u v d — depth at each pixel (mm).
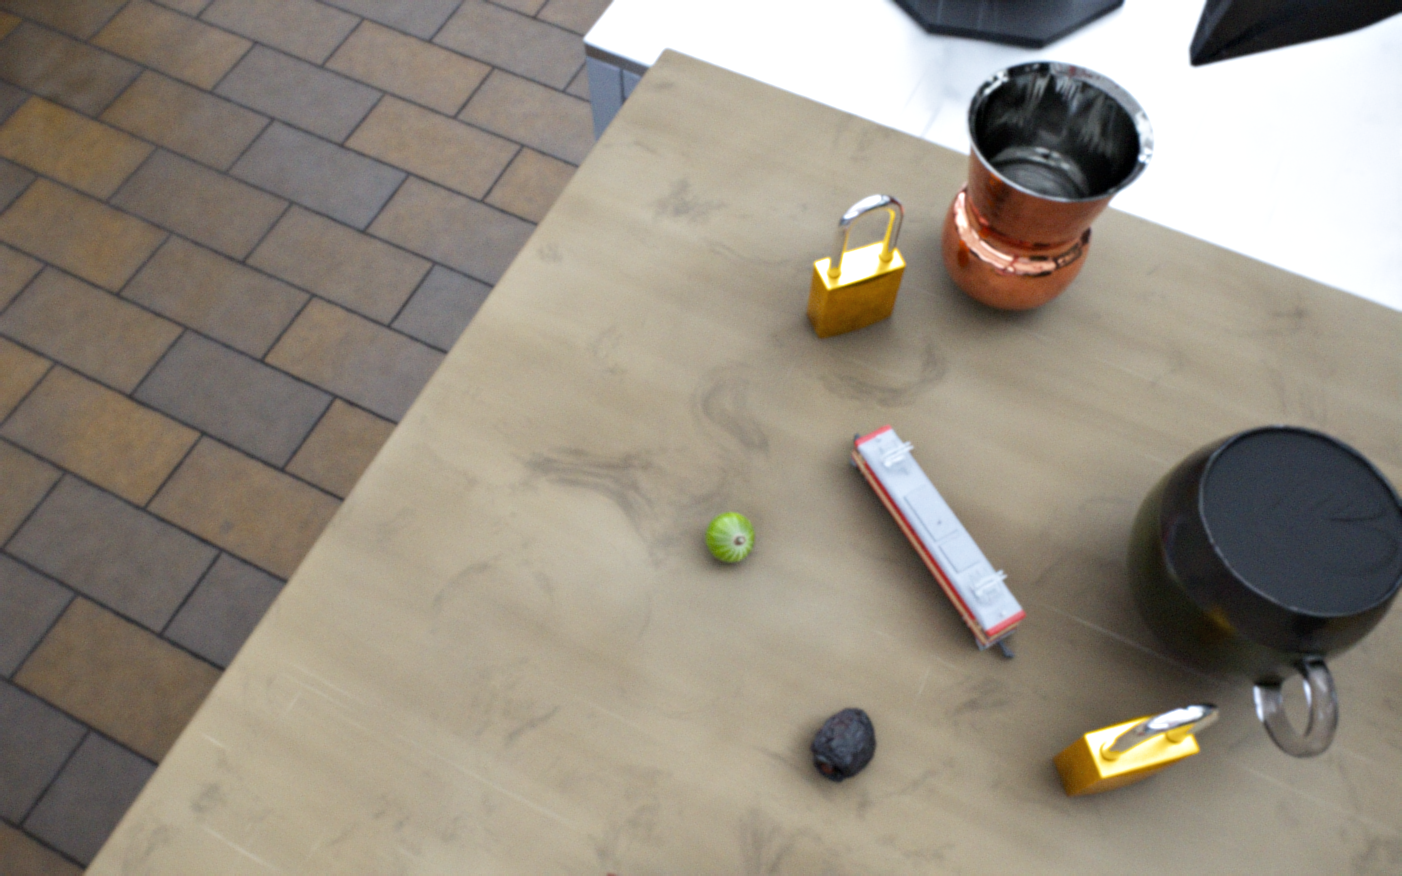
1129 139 478
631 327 539
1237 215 729
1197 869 426
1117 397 524
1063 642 468
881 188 582
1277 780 442
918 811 435
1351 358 536
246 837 427
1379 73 792
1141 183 741
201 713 449
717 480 501
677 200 576
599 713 451
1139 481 503
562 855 425
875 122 604
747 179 583
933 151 594
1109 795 438
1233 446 418
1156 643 468
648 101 609
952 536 464
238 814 431
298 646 462
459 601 473
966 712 453
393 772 439
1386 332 543
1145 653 466
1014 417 518
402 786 437
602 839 428
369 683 456
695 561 483
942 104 772
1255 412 521
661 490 498
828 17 811
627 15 809
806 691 456
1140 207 731
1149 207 731
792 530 490
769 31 803
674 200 576
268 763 440
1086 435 514
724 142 595
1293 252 715
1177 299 551
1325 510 405
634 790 437
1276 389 527
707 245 563
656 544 486
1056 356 534
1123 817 434
